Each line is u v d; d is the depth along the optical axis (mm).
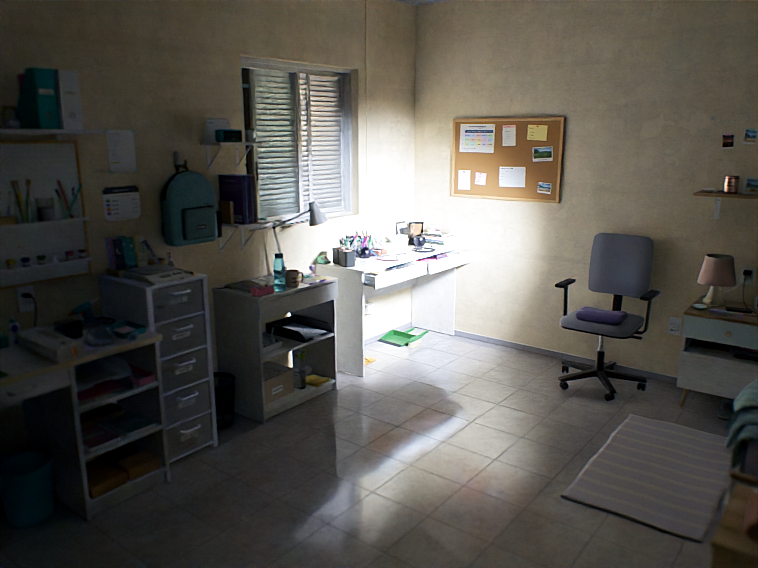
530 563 2485
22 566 2468
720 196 3721
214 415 3369
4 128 2576
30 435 2981
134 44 3176
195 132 3531
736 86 3740
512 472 3153
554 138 4459
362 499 2920
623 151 4202
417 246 5070
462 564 2479
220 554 2538
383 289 5055
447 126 4982
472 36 4711
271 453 3341
